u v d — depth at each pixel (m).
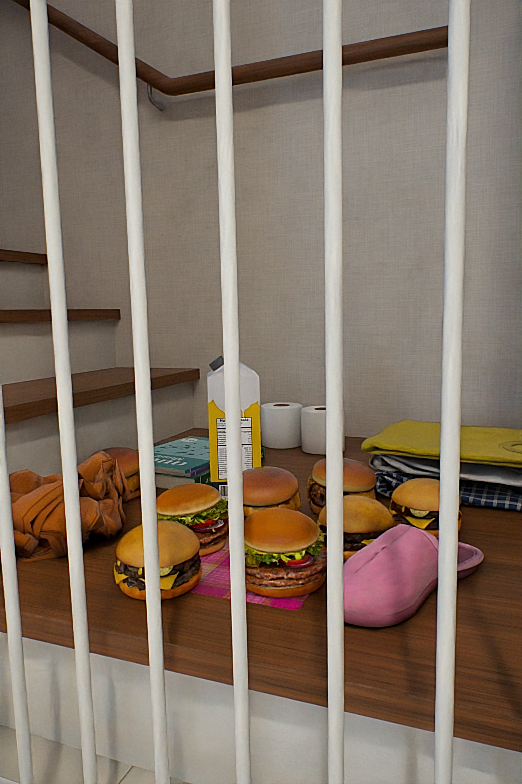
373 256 1.503
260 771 0.617
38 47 0.453
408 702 0.520
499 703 0.504
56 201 0.471
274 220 1.587
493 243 1.397
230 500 0.444
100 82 1.725
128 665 0.663
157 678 0.493
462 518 0.950
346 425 1.589
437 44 1.320
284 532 0.695
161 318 1.755
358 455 1.380
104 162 1.756
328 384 0.404
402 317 1.497
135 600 0.701
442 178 1.419
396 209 1.467
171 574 0.695
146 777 0.663
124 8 0.423
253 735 0.614
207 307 1.695
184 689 0.639
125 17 0.424
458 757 0.535
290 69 1.444
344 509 0.796
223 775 0.635
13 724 0.745
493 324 1.420
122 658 0.633
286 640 0.608
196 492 0.834
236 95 1.580
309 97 1.509
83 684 0.524
